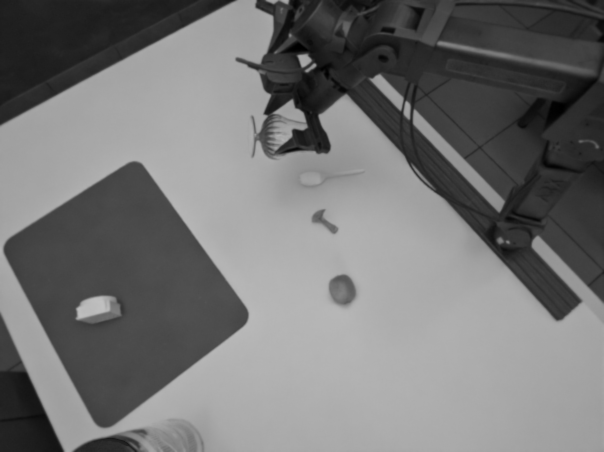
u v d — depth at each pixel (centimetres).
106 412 72.3
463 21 45.7
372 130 93.1
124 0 170.3
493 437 70.9
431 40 44.6
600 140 45.3
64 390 74.0
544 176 55.7
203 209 86.4
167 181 88.8
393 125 91.2
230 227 85.0
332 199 87.1
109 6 168.3
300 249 83.2
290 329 77.7
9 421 77.8
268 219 85.6
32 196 87.7
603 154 46.8
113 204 86.5
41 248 83.1
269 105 66.7
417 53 46.2
